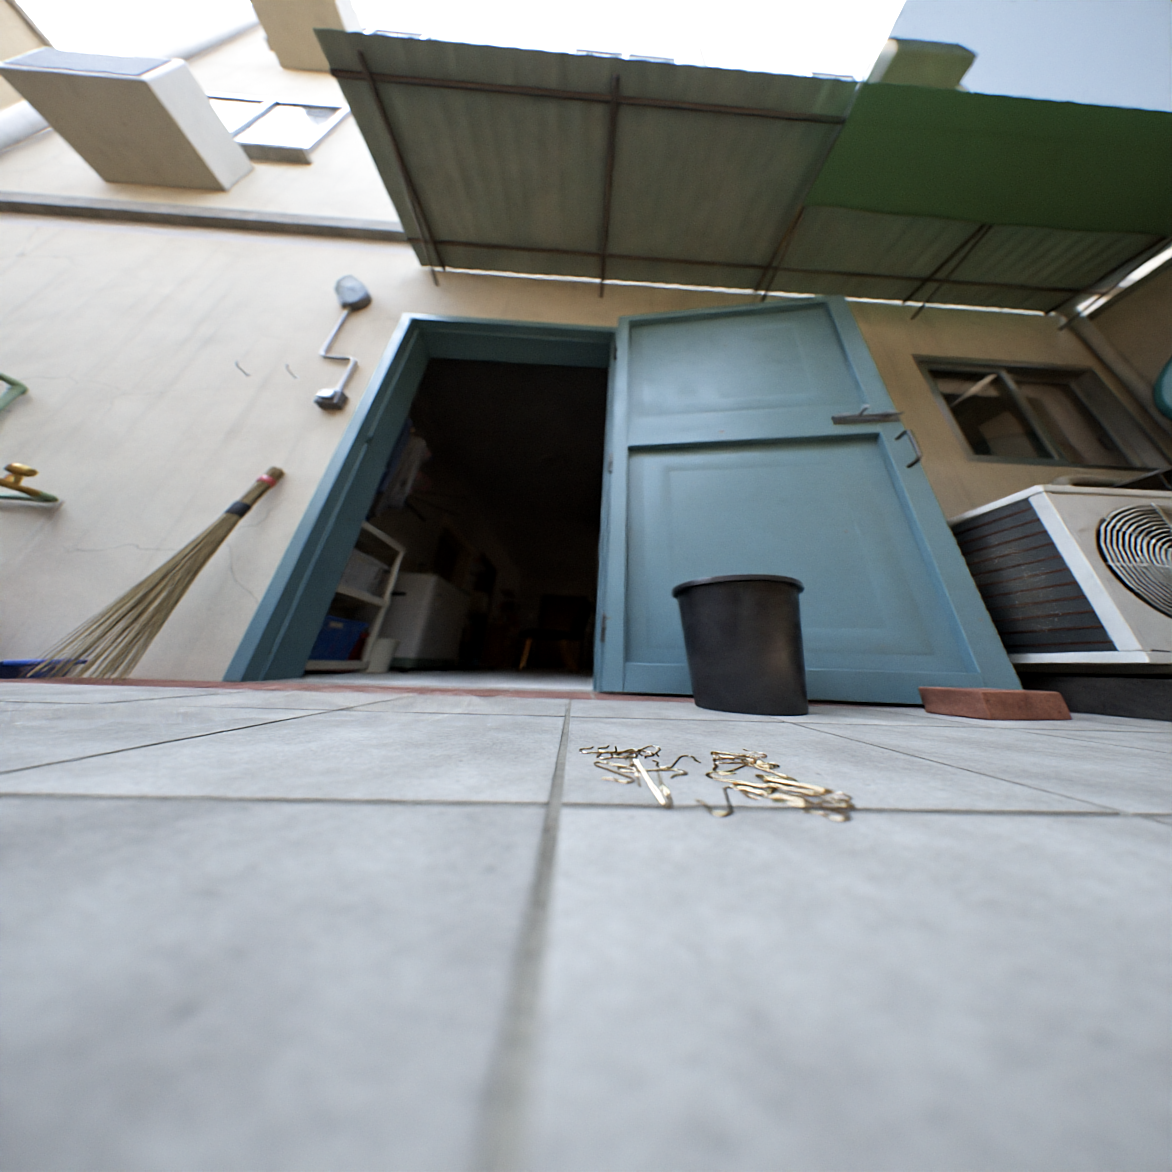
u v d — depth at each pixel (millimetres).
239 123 2195
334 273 1599
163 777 182
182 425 1173
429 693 699
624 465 1095
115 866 106
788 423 1087
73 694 506
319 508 1058
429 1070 56
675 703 656
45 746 234
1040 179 1108
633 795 178
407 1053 58
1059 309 1744
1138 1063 60
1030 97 953
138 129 1657
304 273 1586
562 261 1598
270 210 1812
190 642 877
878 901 101
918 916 95
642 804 168
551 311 1559
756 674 536
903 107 990
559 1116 51
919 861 124
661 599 912
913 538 905
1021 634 798
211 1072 55
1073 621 716
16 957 74
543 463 3401
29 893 93
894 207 1202
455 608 2556
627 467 1119
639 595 929
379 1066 56
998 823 158
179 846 118
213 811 145
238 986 69
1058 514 752
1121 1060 61
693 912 94
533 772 211
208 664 857
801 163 1231
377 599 1624
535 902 98
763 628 558
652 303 1628
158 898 93
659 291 1674
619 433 1157
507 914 91
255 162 2039
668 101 1089
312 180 1979
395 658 1952
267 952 77
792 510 984
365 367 1341
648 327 1432
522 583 7766
